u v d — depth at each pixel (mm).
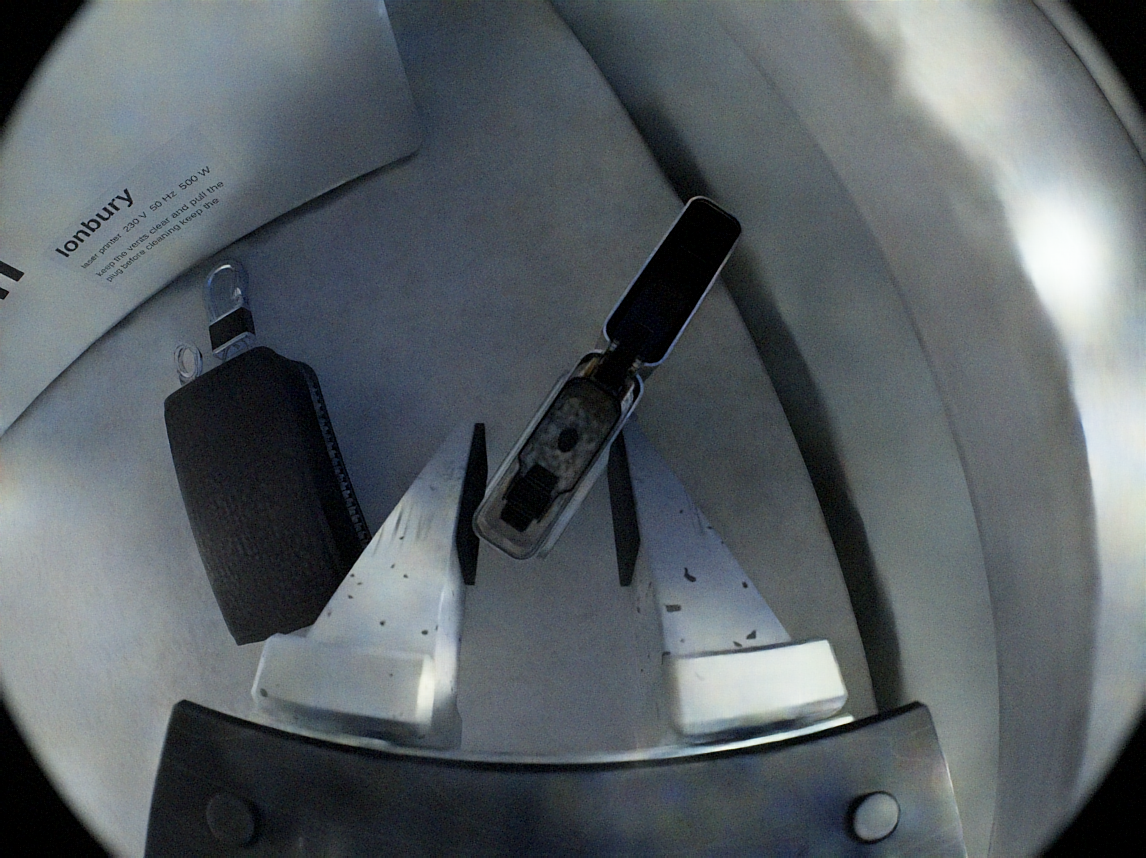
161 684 129
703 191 181
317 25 81
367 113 121
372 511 145
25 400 122
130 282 122
